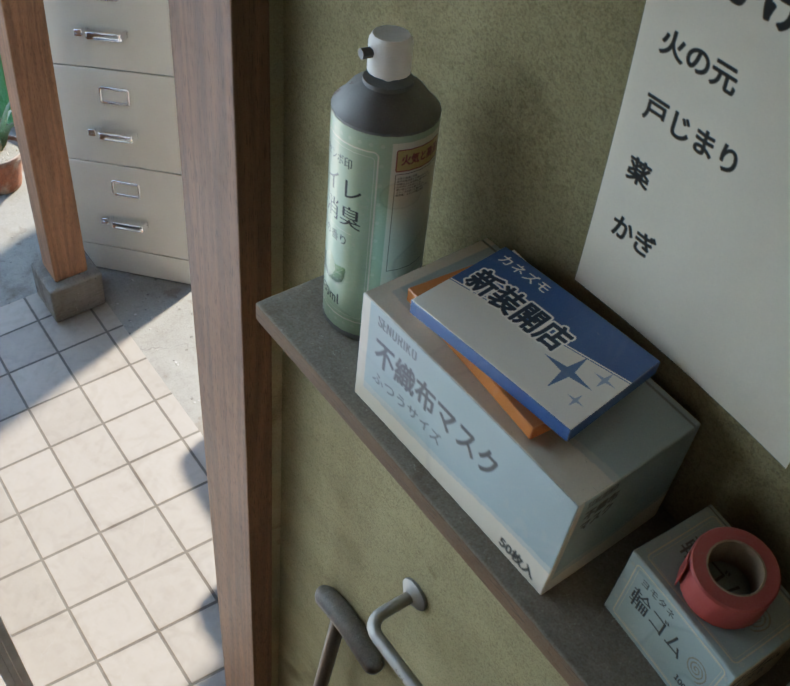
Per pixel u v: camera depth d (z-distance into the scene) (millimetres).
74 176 2621
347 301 640
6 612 2097
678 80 421
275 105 789
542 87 513
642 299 509
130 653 2025
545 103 517
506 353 503
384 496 934
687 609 450
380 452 606
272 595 1388
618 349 503
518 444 487
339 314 654
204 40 757
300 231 865
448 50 573
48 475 2352
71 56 2322
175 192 2553
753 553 449
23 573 2165
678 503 549
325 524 1111
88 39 2268
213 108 797
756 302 434
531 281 540
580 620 513
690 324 483
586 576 532
